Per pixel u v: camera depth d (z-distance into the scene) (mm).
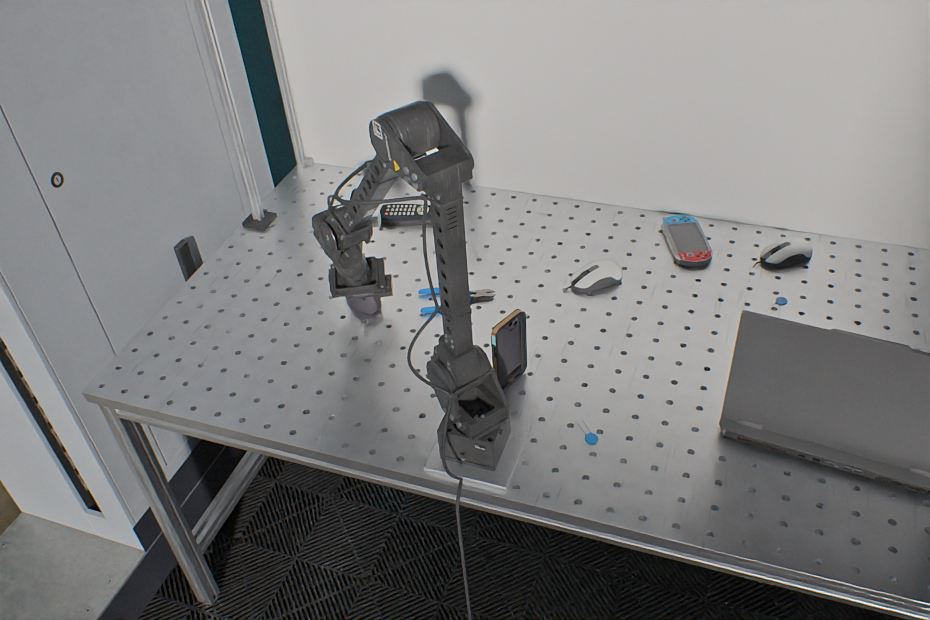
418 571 2098
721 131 1732
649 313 1642
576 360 1553
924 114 1578
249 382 1555
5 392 1671
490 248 1832
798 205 1781
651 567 2053
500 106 1867
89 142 1557
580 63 1740
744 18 1575
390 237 1883
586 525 1301
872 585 1179
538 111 1843
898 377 1200
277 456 1493
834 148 1676
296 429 1460
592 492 1325
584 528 1335
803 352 1245
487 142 1938
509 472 1353
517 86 1821
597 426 1429
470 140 1950
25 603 1856
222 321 1692
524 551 2108
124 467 1816
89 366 1661
